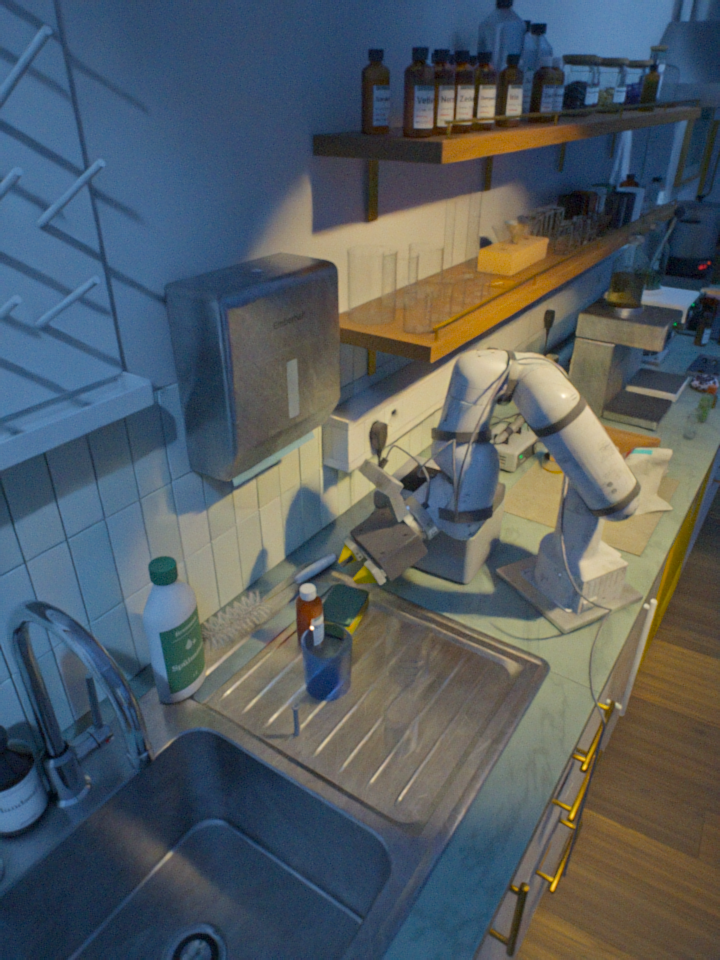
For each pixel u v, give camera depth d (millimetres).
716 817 1857
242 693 1050
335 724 1000
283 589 1221
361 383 1387
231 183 960
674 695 2226
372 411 1328
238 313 875
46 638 906
